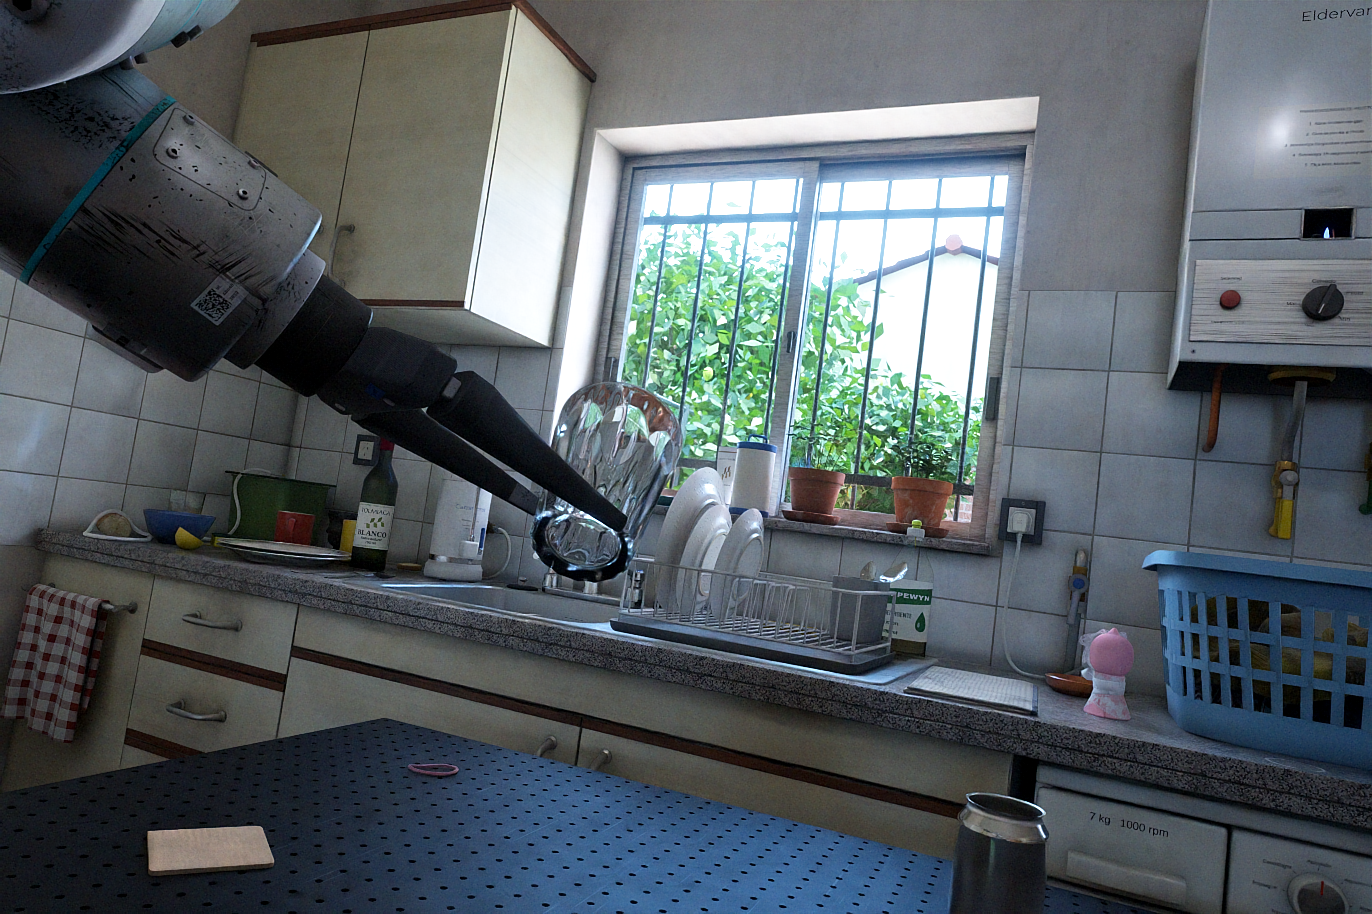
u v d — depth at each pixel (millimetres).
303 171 2080
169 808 770
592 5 2222
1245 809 997
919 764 1133
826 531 1776
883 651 1534
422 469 2244
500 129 1891
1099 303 1658
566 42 2061
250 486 2191
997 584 1666
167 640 1707
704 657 1244
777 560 1842
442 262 1876
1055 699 1289
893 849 923
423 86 1963
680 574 1444
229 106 2189
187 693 1667
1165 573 1214
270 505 2164
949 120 1898
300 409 2440
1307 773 954
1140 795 1037
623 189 2294
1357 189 1326
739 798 1220
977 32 1820
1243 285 1367
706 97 2056
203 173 360
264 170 392
